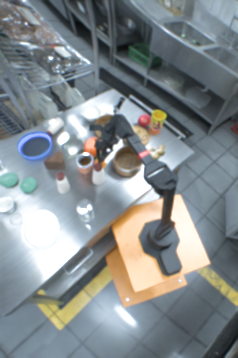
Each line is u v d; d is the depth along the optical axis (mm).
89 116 1159
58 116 1108
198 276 1785
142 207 1199
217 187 2240
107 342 1350
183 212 1259
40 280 744
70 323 1329
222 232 2031
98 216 941
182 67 2096
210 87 2075
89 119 1099
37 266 762
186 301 1665
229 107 2639
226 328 1754
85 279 1509
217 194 2201
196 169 2261
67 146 1042
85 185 983
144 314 1529
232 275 1873
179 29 2180
